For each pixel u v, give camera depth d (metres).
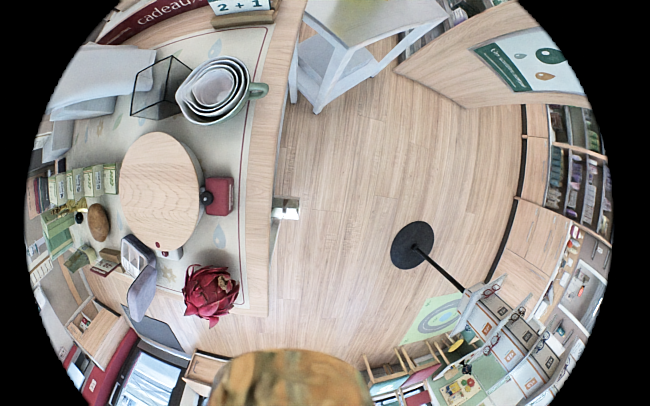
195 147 0.240
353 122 0.966
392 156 1.053
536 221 0.957
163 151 0.194
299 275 1.245
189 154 0.222
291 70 0.491
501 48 0.220
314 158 1.013
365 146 1.019
